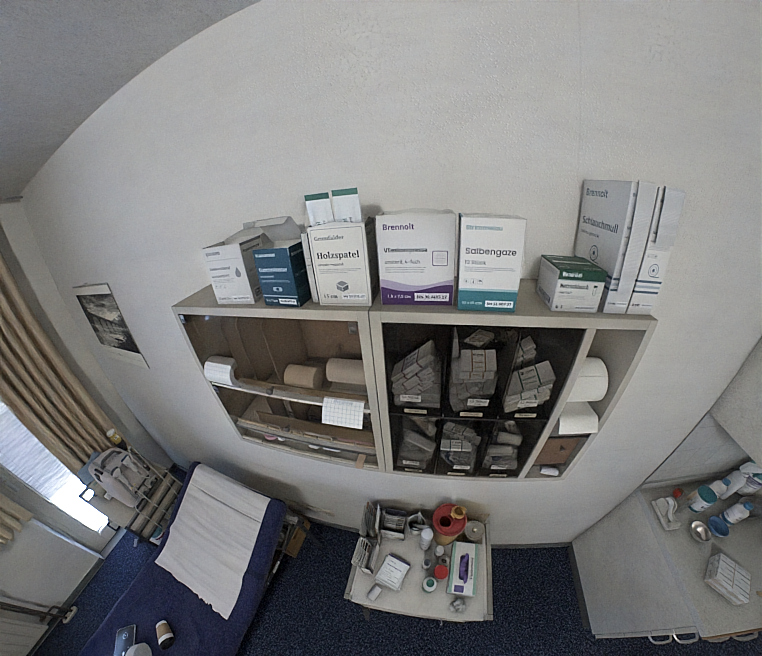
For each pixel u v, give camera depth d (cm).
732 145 24.4
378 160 45.6
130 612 56.6
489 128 38.5
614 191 29.0
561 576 102.6
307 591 114.0
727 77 19.6
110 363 124.3
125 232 67.9
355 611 103.8
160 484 118.9
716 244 33.7
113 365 123.9
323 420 55.2
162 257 69.0
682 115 26.0
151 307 82.6
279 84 40.6
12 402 72.9
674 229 25.0
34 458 85.5
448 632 89.4
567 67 29.2
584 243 39.6
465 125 39.2
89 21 20.8
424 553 92.1
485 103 36.4
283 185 51.5
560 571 105.4
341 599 110.3
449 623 93.7
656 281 29.7
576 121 33.5
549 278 37.4
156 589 68.1
